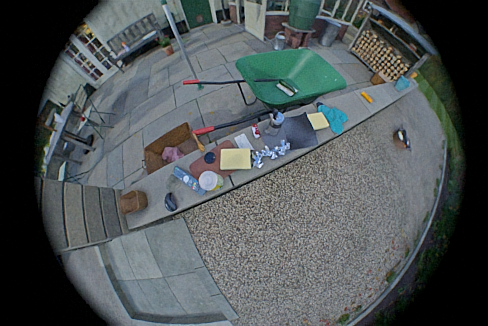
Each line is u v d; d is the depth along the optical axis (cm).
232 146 56.9
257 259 79.6
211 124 124.5
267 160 55.1
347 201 90.5
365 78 159.1
